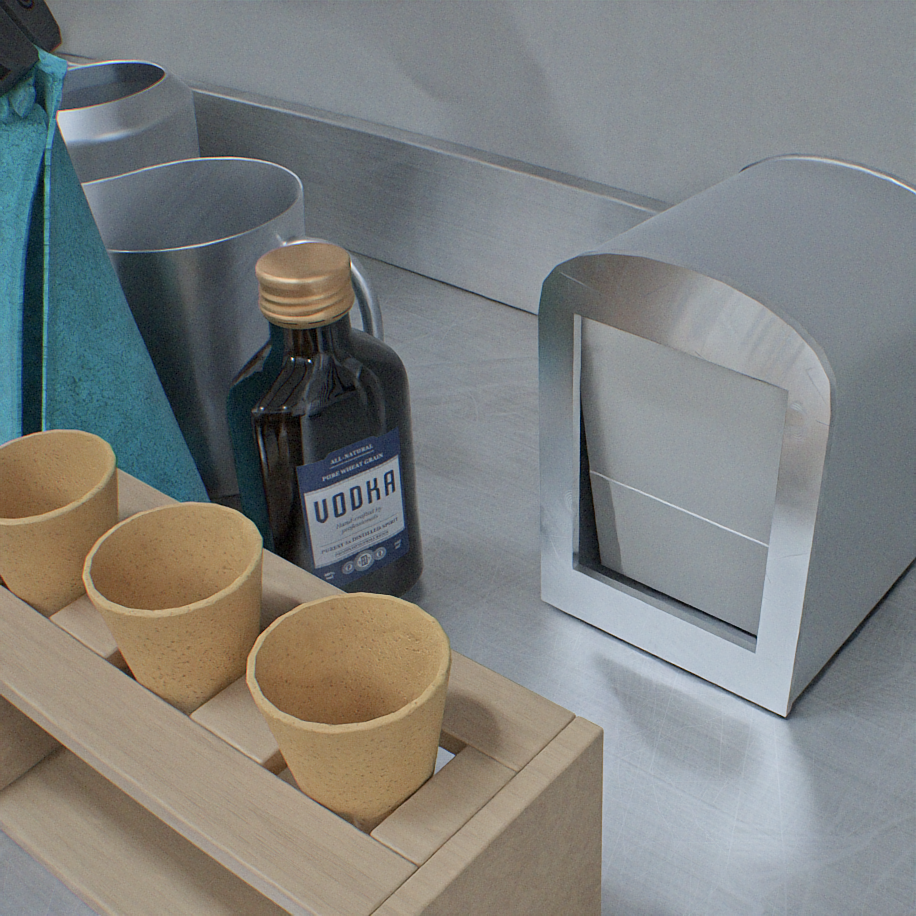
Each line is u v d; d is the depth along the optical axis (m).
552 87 0.599
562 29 0.577
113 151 0.549
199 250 0.445
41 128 0.352
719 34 0.536
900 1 0.485
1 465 0.320
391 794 0.273
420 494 0.534
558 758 0.289
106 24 0.752
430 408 0.587
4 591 0.318
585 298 0.392
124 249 0.515
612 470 0.451
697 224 0.396
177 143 0.580
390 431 0.432
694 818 0.408
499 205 0.637
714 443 0.411
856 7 0.496
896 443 0.435
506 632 0.470
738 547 0.440
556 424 0.428
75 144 0.538
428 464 0.552
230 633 0.289
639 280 0.376
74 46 0.783
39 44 0.339
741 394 0.388
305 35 0.665
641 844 0.398
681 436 0.418
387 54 0.642
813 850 0.401
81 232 0.371
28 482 0.328
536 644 0.467
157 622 0.273
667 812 0.409
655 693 0.451
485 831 0.271
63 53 0.793
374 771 0.263
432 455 0.557
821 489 0.384
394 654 0.288
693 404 0.404
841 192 0.425
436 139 0.649
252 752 0.282
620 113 0.587
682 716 0.443
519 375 0.616
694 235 0.388
